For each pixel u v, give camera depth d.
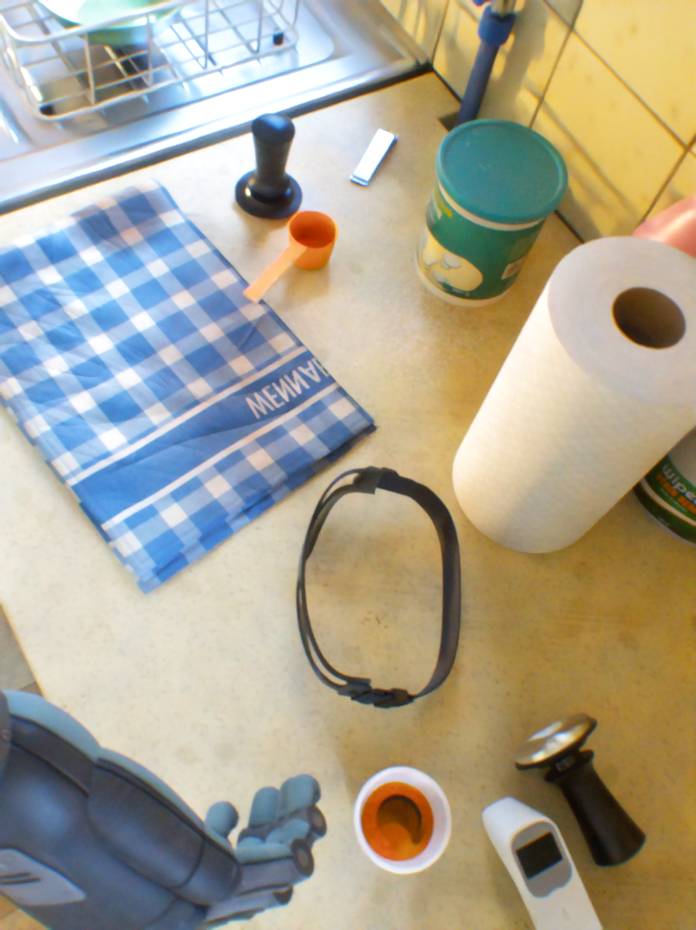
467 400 0.746
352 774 0.596
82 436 0.677
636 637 0.668
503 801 0.586
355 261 0.800
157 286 0.752
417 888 0.569
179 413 0.699
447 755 0.610
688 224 0.564
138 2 0.890
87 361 0.710
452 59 0.897
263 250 0.792
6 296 0.726
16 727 0.281
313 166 0.846
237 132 0.865
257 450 0.692
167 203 0.792
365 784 0.552
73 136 0.834
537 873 0.544
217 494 0.670
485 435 0.623
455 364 0.762
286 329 0.751
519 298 0.804
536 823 0.551
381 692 0.578
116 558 0.644
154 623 0.626
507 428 0.585
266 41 0.929
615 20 0.701
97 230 0.764
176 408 0.701
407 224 0.828
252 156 0.842
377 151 0.850
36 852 0.288
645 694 0.648
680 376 0.495
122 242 0.768
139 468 0.673
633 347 0.501
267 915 0.551
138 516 0.653
